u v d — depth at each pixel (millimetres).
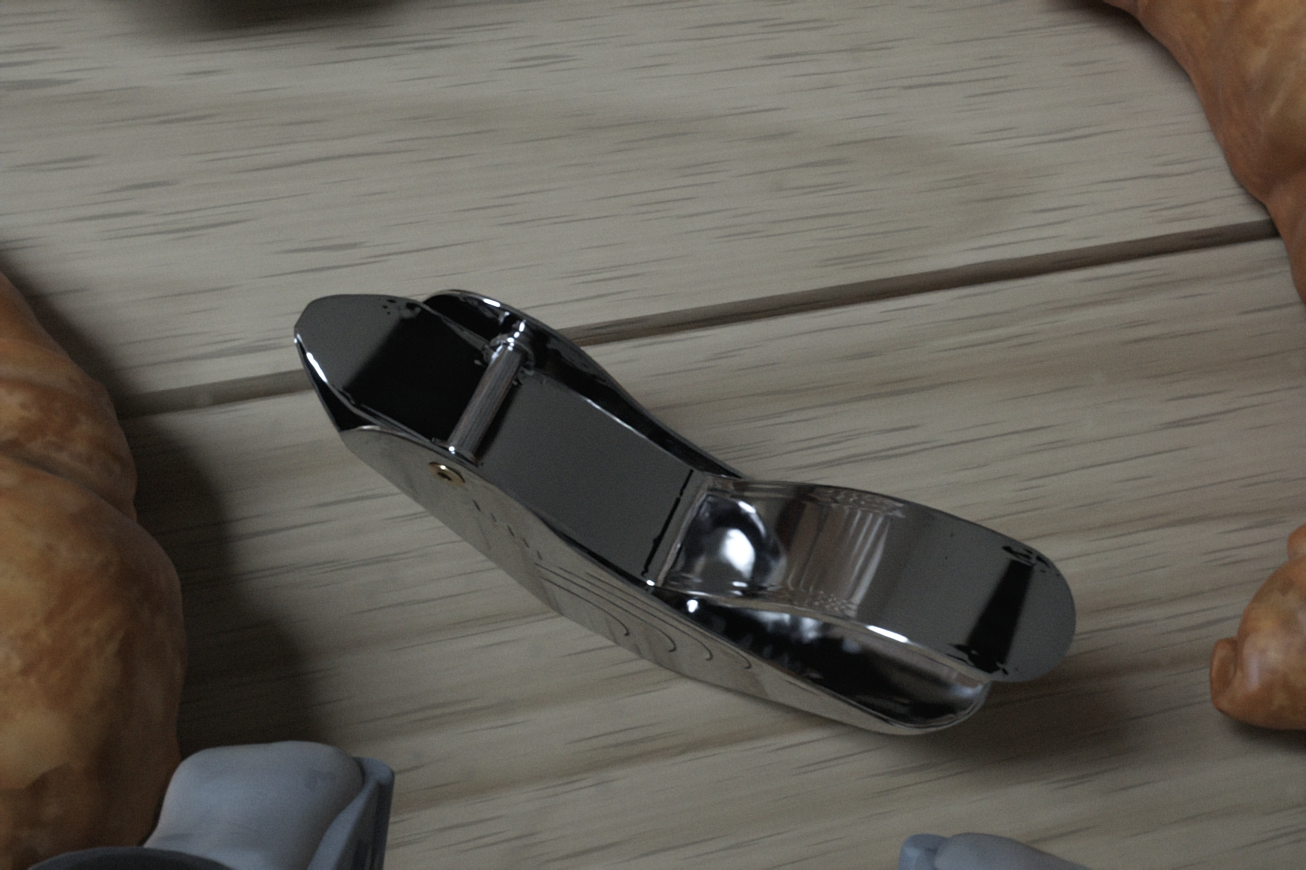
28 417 213
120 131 259
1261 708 250
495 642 248
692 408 265
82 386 222
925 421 273
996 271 285
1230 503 280
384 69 271
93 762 194
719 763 250
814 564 218
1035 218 288
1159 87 301
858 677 239
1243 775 267
